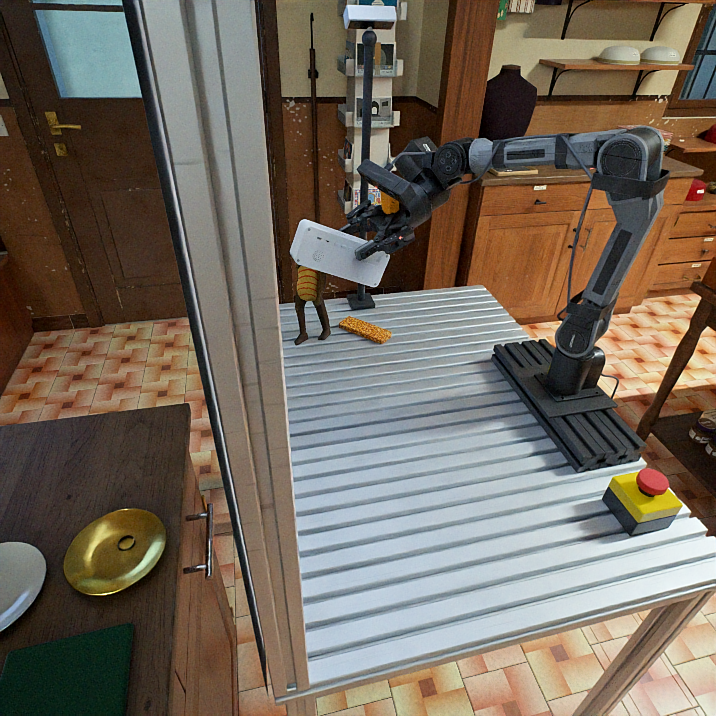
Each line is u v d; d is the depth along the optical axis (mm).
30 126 2084
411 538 699
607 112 2642
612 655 1411
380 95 1953
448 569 672
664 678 1367
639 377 2471
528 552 700
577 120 2630
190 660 730
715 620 1501
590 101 2586
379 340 1079
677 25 2461
